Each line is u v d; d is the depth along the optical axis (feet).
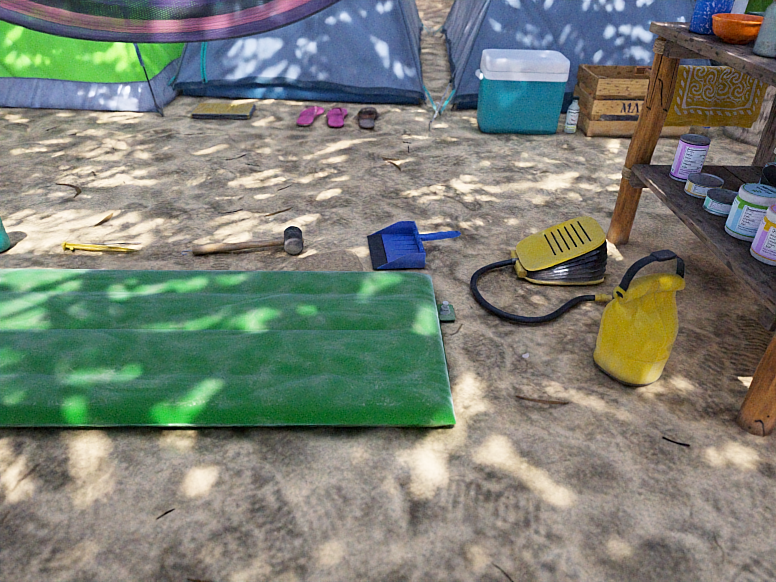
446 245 6.083
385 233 6.196
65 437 3.791
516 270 5.590
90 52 9.598
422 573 3.079
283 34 10.249
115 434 3.825
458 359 4.550
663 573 3.104
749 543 3.268
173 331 4.460
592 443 3.853
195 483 3.527
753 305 5.289
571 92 10.005
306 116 9.472
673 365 4.550
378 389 3.956
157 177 7.401
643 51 9.928
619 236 6.121
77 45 9.600
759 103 5.791
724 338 4.867
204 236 6.110
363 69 10.223
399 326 4.583
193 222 6.373
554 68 8.592
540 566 3.120
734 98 5.737
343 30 10.210
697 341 4.814
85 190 7.028
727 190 4.865
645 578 3.079
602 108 8.836
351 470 3.622
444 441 3.849
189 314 4.622
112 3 4.939
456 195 7.158
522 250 5.689
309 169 7.756
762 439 3.920
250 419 3.788
